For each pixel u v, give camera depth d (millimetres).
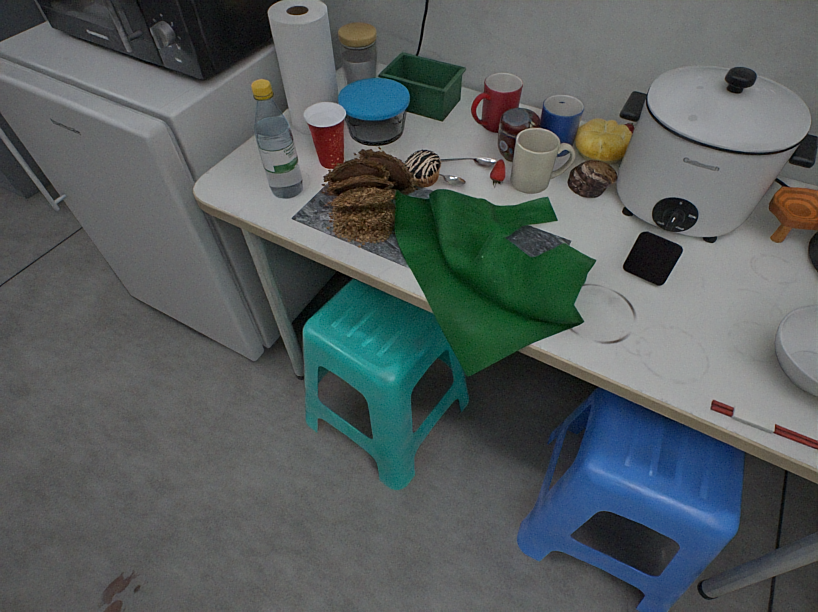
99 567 1281
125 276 1629
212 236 1210
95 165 1156
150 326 1729
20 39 1173
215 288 1318
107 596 1242
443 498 1376
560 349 775
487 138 1107
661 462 965
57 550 1306
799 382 690
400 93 1070
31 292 1823
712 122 781
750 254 893
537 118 995
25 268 1893
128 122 980
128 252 1456
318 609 1221
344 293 1219
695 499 923
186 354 1660
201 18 974
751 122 774
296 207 974
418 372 1151
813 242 876
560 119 992
